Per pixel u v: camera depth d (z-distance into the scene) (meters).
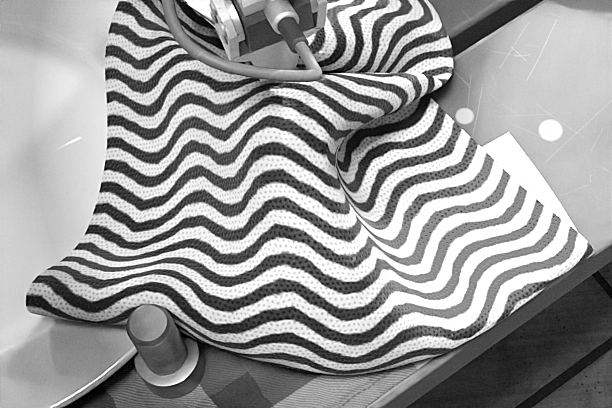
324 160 0.630
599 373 1.411
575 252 0.685
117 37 0.718
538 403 1.396
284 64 0.616
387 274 0.649
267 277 0.625
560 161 0.721
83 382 0.635
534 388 1.401
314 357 0.635
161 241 0.663
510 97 0.738
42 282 0.639
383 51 0.694
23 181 0.700
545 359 1.415
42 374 0.640
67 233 0.687
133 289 0.625
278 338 0.627
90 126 0.715
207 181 0.659
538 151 0.723
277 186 0.626
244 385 0.661
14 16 0.734
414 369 0.666
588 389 1.403
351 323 0.630
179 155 0.676
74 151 0.708
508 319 0.686
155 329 0.605
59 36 0.729
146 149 0.692
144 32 0.710
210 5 0.555
